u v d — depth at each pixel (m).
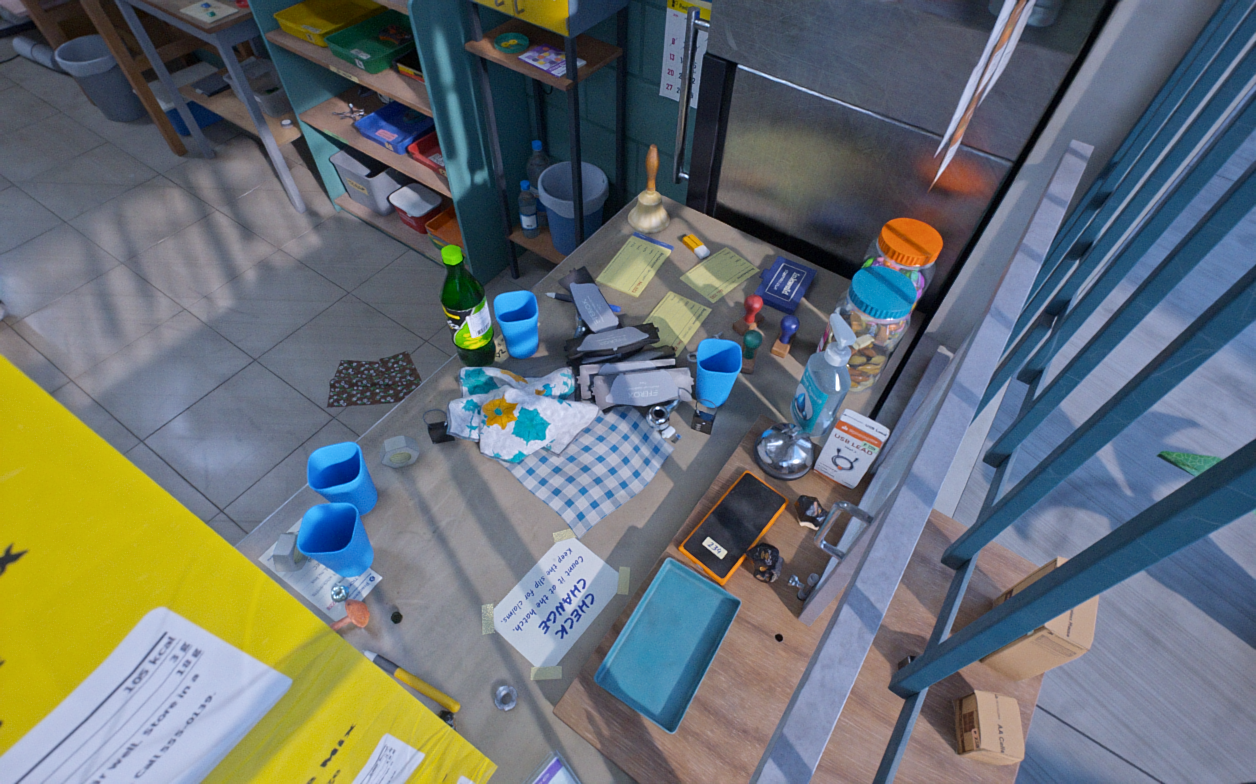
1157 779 1.512
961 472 0.920
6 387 0.054
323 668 0.120
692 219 1.257
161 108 2.684
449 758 0.218
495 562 0.827
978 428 0.968
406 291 2.384
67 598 0.068
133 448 1.948
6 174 2.716
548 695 0.735
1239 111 0.365
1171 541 0.207
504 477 0.901
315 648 0.114
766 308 1.118
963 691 0.725
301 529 0.740
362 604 0.772
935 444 0.473
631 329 1.019
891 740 0.383
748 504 0.846
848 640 0.386
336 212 2.642
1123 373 2.265
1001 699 0.670
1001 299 0.568
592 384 0.952
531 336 0.985
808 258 1.223
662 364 0.960
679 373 0.946
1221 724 1.589
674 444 0.944
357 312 2.313
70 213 2.582
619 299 1.119
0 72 3.196
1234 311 0.245
